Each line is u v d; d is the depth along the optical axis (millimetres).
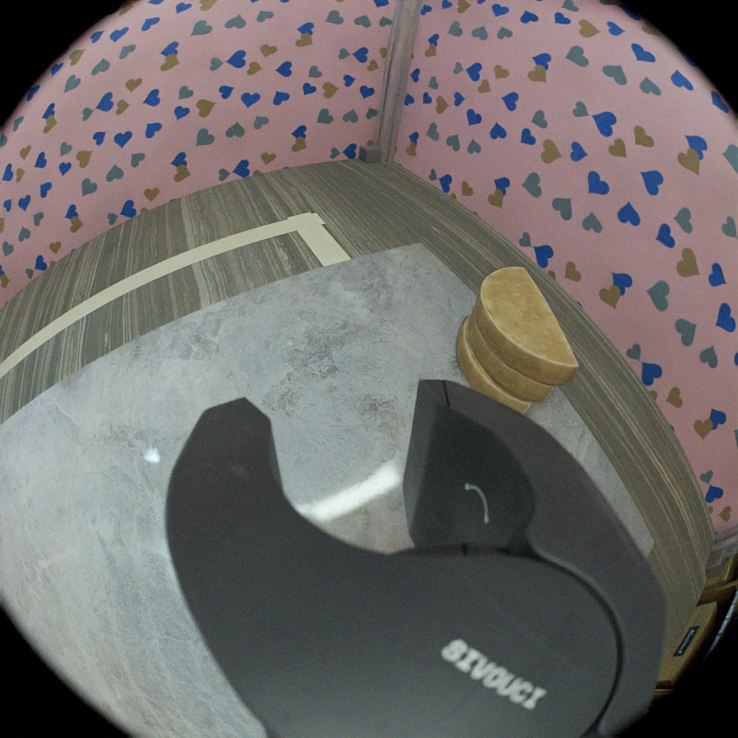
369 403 271
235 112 392
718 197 119
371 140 598
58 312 284
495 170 426
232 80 327
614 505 230
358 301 340
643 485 244
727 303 166
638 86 125
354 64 404
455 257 416
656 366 306
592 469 253
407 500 127
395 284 363
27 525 121
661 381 302
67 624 79
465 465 81
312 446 243
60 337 261
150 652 110
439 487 95
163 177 414
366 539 206
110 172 323
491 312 242
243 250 377
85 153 248
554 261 415
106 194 350
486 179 453
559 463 57
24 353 233
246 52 286
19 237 230
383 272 374
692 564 167
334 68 397
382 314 333
